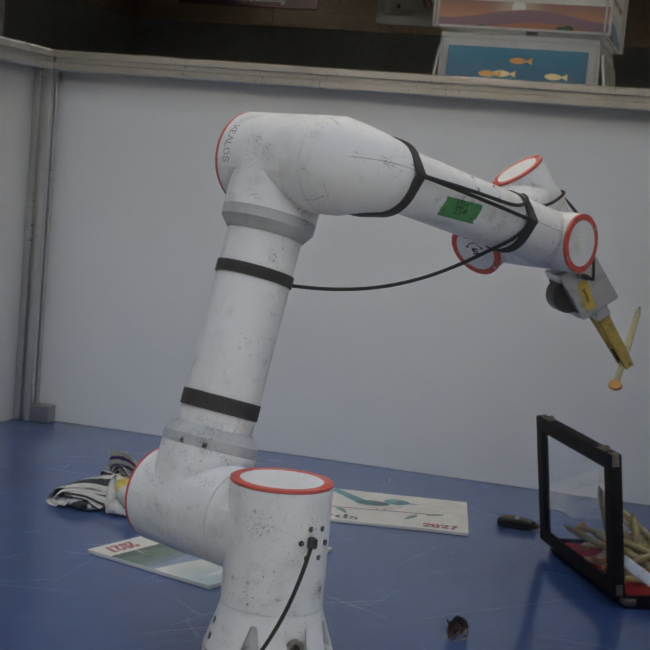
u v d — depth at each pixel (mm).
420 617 1833
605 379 2645
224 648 1516
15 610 1719
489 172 2673
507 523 2366
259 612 1507
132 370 2906
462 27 2973
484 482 2720
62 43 9527
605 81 2949
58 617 1707
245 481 1521
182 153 2838
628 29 9606
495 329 2694
